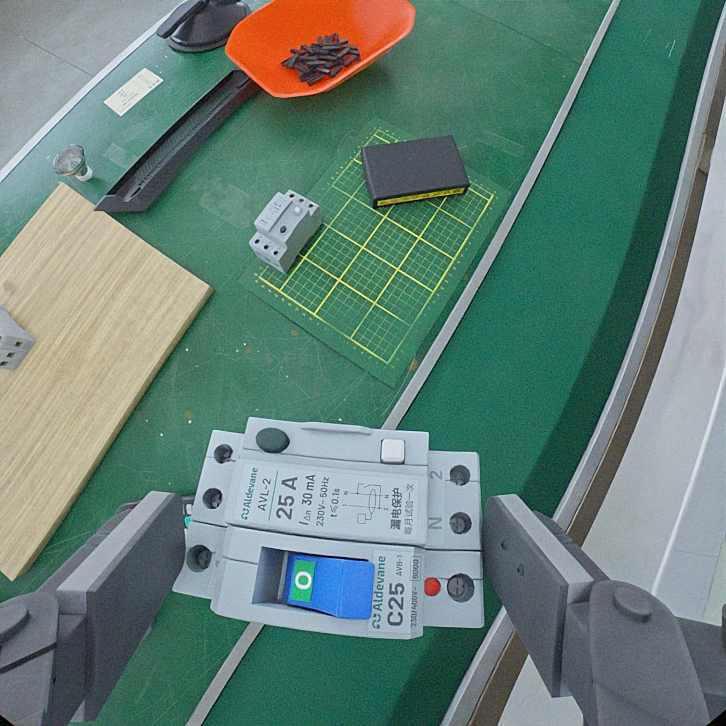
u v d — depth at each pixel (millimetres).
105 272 440
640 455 116
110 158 511
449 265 469
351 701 324
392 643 342
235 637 339
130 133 525
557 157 527
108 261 444
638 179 523
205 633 339
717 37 633
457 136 531
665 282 462
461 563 85
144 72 562
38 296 428
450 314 455
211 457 104
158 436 402
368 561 70
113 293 432
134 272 441
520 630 66
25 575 348
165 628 339
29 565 346
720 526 87
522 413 420
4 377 396
